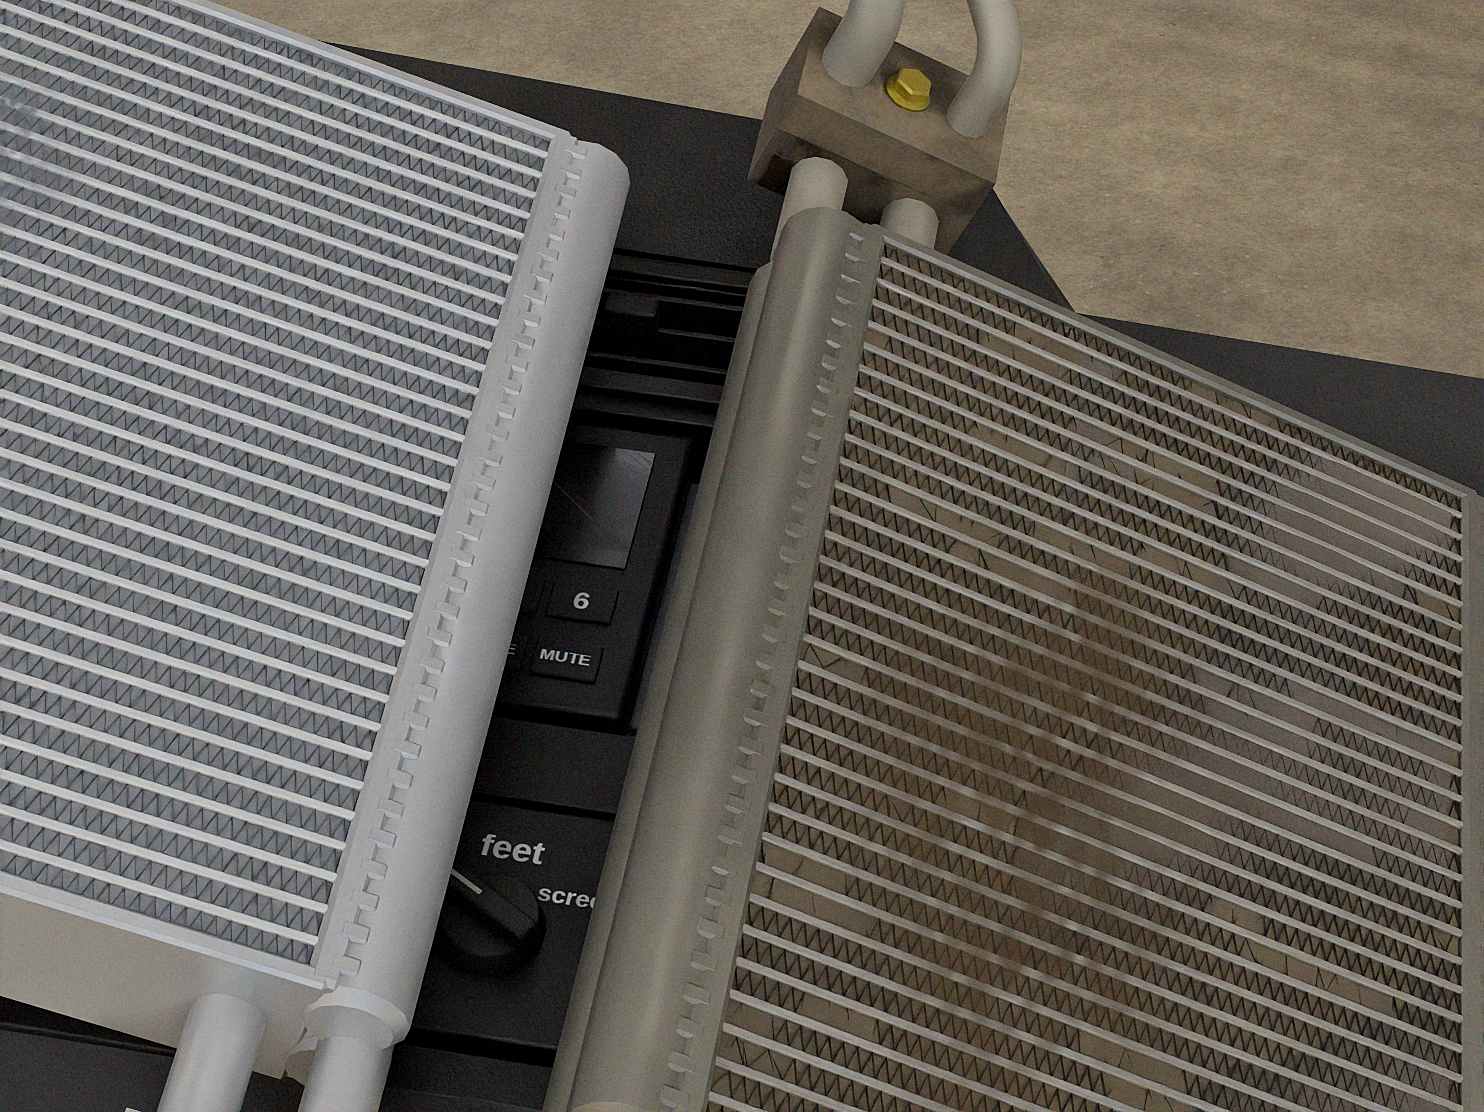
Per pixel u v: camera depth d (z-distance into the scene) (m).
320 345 0.697
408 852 0.616
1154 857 0.655
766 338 0.712
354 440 0.683
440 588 0.662
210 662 0.631
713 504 0.698
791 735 0.633
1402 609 0.741
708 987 0.582
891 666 0.658
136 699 0.619
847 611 0.662
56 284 0.681
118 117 0.718
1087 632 0.686
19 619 0.621
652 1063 0.566
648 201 0.828
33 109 0.707
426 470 0.685
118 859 0.594
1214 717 0.690
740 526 0.665
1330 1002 0.652
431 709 0.641
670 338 0.798
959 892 0.627
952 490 0.699
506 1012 0.648
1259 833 0.674
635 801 0.638
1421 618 0.742
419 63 0.849
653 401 0.781
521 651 0.720
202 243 0.702
